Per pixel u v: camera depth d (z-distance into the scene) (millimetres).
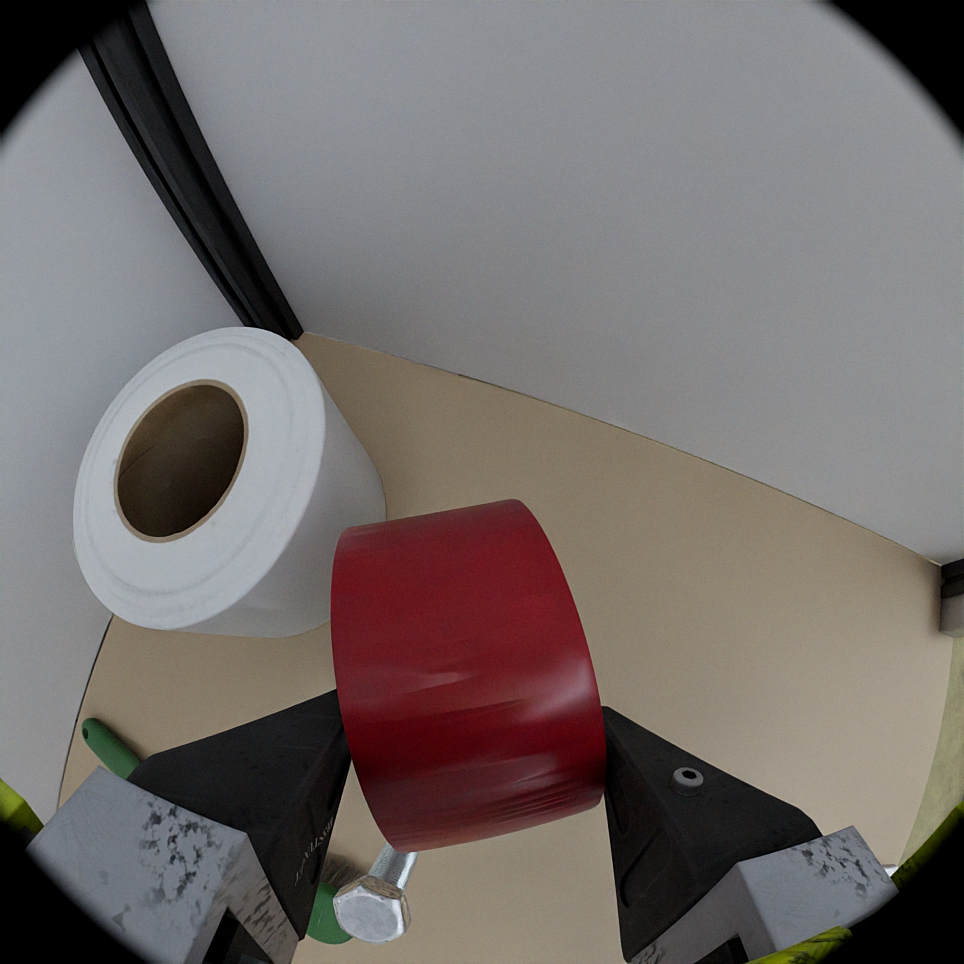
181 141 146
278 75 116
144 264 181
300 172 168
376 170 157
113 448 161
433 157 144
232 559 139
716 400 209
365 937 83
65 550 183
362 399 289
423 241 191
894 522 214
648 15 69
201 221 182
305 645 225
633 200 131
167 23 85
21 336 124
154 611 131
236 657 222
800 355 155
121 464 158
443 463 268
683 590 231
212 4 80
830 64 55
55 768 169
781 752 187
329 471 164
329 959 142
